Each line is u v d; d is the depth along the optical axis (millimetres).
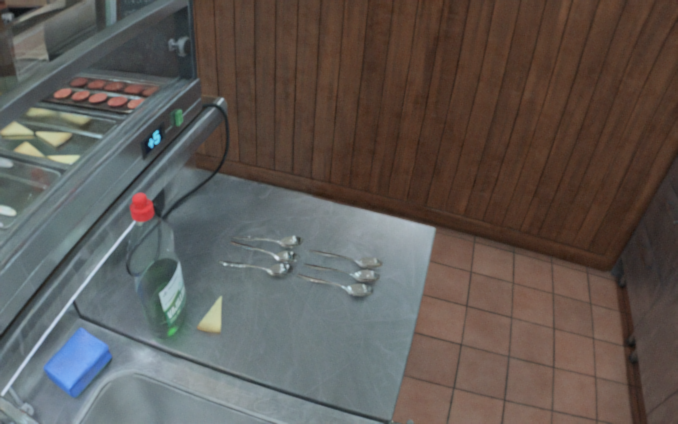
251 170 2437
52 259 587
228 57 2060
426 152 2049
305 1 1778
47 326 581
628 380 1637
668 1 1289
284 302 832
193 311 811
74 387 676
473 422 1552
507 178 1983
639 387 1611
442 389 1652
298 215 992
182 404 747
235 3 1873
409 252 925
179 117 803
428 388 1656
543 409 1573
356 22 1771
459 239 2213
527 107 1743
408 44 1760
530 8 1487
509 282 2026
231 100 2208
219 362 742
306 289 854
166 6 678
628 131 1620
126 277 860
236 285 856
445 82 1810
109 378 719
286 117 2174
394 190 2238
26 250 534
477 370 1706
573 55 1532
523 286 2008
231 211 995
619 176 1756
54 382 684
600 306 1923
